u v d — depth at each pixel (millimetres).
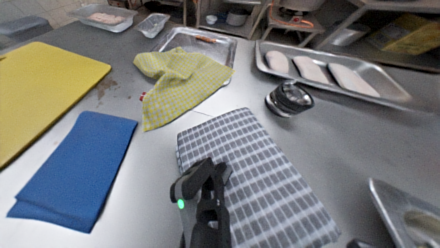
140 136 277
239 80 383
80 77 384
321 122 300
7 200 224
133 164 245
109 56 469
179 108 309
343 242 194
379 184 207
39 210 207
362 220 208
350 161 253
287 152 258
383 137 284
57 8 1877
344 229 201
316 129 289
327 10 1735
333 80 384
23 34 1404
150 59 425
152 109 297
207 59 442
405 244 174
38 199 213
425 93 359
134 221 201
